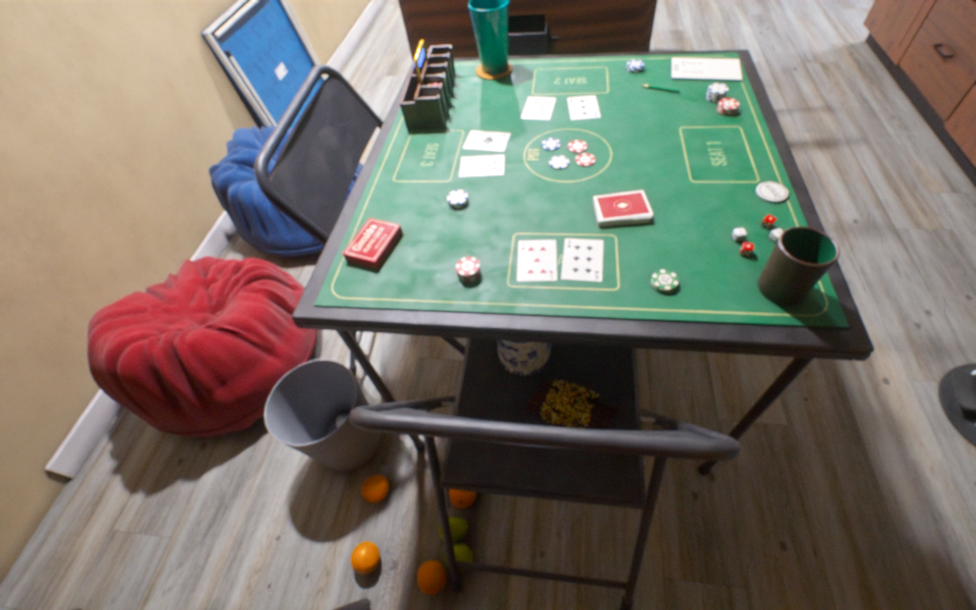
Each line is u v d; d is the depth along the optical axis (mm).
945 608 997
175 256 1675
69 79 1298
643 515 826
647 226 783
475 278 739
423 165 941
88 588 1166
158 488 1307
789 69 2343
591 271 733
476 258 772
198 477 1316
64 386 1321
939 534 1080
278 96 2128
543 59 1167
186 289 1343
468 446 841
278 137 882
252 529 1218
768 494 1163
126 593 1152
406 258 786
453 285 741
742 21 2698
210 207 1828
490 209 843
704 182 837
